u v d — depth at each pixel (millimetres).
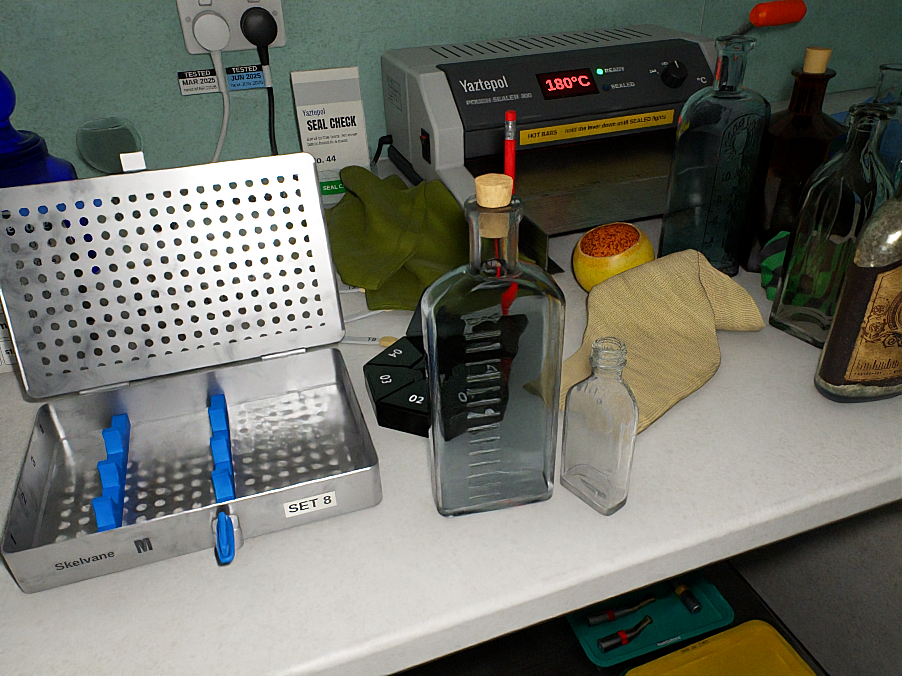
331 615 378
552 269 697
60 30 808
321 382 548
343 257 696
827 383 508
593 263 616
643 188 753
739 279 679
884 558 987
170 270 498
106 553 395
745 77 1153
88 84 843
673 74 829
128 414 511
